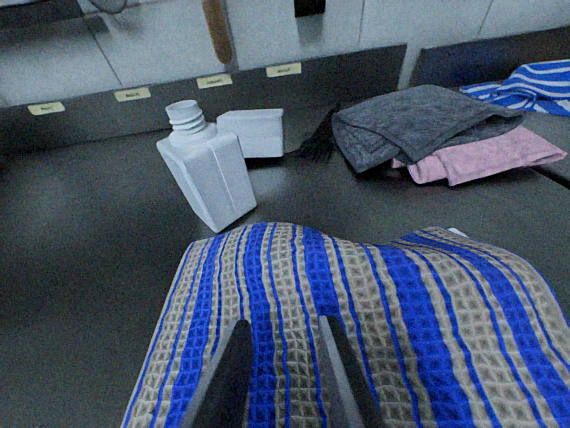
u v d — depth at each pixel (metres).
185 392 0.121
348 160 0.287
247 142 0.298
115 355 0.150
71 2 0.308
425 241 0.163
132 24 0.367
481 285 0.108
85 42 0.377
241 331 0.086
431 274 0.113
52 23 0.357
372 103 0.309
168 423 0.113
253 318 0.142
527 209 0.198
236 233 0.186
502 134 0.239
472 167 0.227
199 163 0.170
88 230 0.254
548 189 0.213
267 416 0.110
